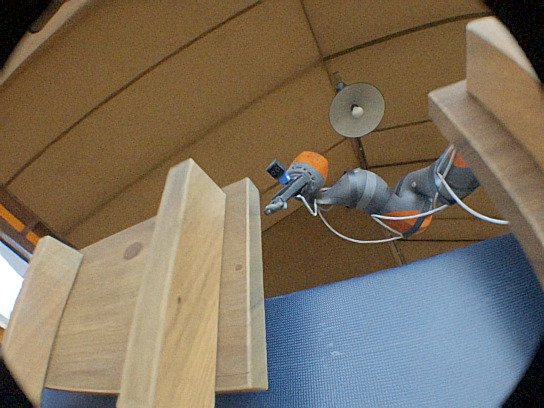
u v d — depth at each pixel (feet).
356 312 0.865
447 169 2.138
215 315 0.736
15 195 6.017
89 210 7.614
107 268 1.178
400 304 0.813
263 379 0.665
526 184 0.521
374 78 7.423
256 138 8.161
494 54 0.527
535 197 0.497
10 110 5.628
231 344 0.691
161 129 7.169
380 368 0.711
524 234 0.514
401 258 6.565
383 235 7.414
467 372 0.596
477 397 0.542
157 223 0.777
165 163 7.700
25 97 5.641
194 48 6.444
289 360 0.853
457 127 0.696
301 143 8.715
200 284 0.722
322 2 6.449
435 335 0.700
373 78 7.435
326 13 6.622
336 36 6.987
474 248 0.817
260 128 8.054
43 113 5.959
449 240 10.886
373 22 6.354
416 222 2.753
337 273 7.267
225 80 7.074
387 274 0.912
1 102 5.438
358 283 0.940
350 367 0.751
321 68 7.755
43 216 7.206
